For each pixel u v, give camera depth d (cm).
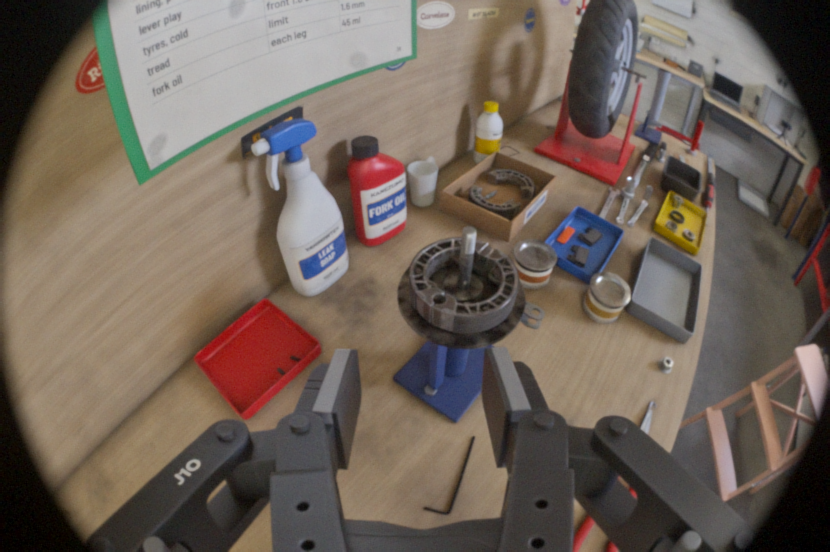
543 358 51.0
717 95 226.4
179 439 41.4
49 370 28.5
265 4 15.3
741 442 113.6
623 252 65.6
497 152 80.5
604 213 72.7
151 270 39.0
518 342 52.9
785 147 181.3
